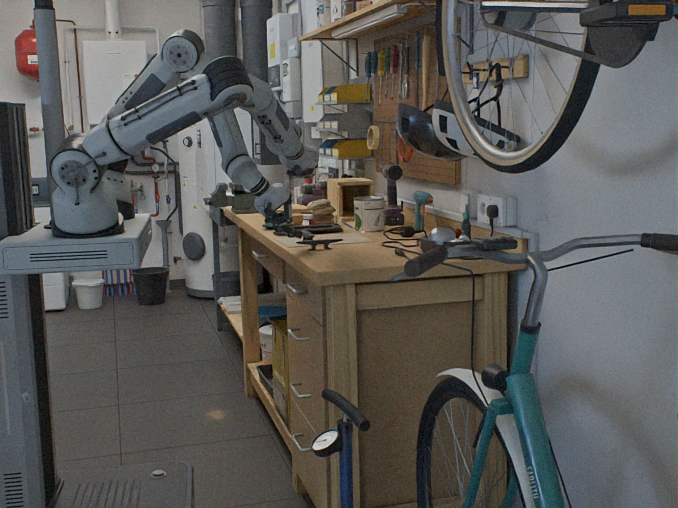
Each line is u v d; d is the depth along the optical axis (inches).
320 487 99.60
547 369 91.38
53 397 159.89
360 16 118.94
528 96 91.57
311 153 93.17
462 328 98.12
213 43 204.55
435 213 117.31
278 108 82.36
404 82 120.71
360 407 96.11
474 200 104.41
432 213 118.41
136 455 130.96
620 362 78.05
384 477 98.20
